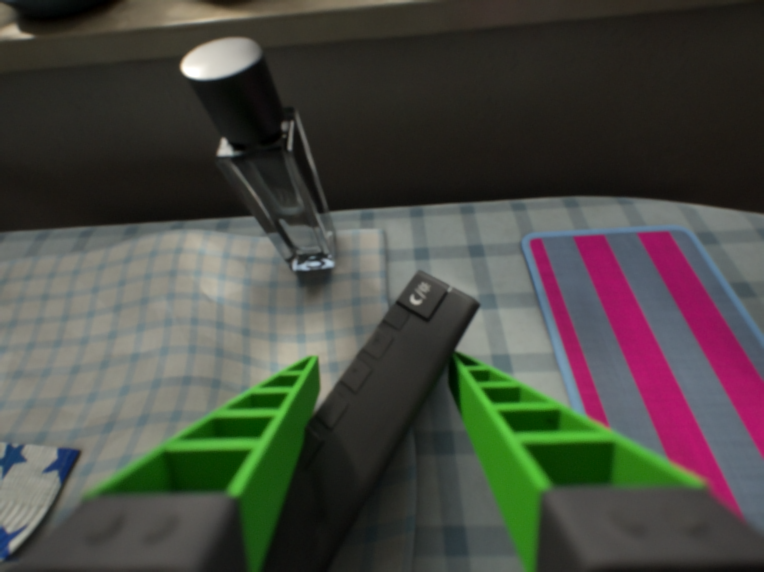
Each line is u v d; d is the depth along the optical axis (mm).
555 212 219
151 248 227
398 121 305
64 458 157
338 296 196
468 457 150
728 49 251
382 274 202
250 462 61
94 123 299
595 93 283
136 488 61
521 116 303
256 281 206
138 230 240
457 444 153
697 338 167
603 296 183
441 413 160
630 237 202
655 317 174
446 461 149
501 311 185
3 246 242
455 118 303
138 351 188
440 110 295
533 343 174
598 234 205
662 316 174
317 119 301
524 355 172
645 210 214
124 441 163
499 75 266
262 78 99
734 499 133
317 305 194
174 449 66
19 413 175
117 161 342
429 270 203
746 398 151
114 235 239
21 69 231
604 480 66
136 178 367
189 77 93
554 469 66
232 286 206
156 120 297
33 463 157
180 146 326
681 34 240
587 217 215
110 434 165
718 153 353
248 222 236
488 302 189
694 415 149
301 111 292
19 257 235
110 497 53
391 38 238
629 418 151
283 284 204
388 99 283
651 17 229
